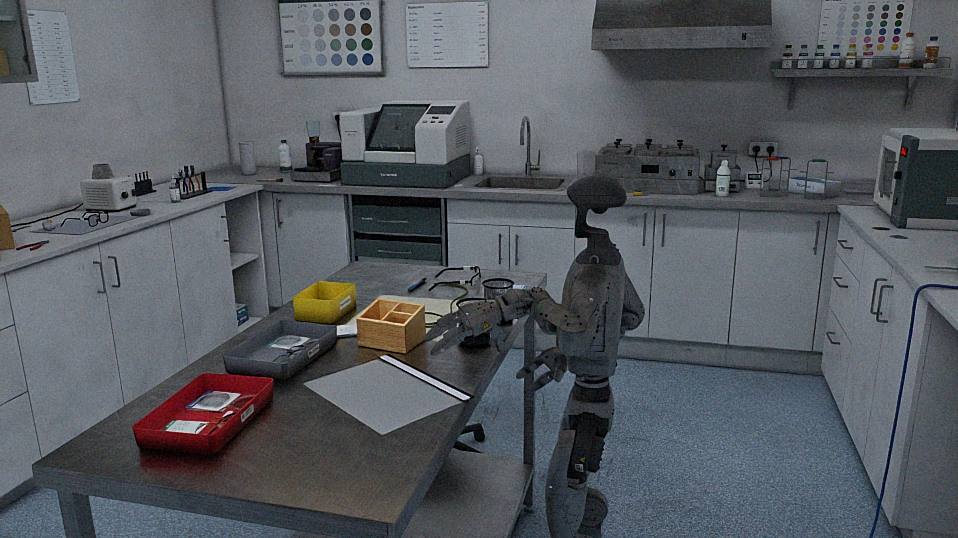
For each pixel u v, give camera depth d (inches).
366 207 161.51
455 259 158.90
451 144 157.07
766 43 135.68
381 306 74.54
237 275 171.01
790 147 156.42
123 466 51.37
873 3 145.11
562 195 147.22
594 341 68.06
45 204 137.22
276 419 57.76
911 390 89.89
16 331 104.60
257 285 170.29
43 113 135.56
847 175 154.95
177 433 52.36
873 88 149.28
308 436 55.09
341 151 169.73
